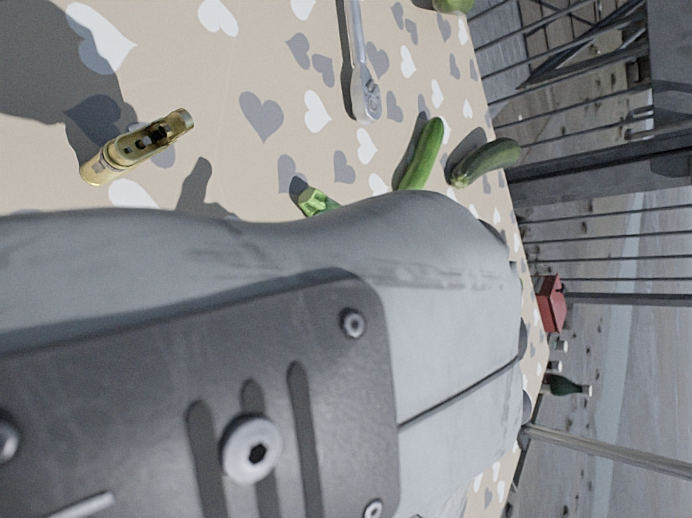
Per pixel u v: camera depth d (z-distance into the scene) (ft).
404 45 1.616
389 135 1.521
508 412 0.211
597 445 2.229
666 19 3.378
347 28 1.348
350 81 1.353
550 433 2.402
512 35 4.084
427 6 1.765
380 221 0.173
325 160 1.251
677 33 3.392
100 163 0.655
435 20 1.818
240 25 1.026
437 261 0.169
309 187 1.125
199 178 0.930
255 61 1.058
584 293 5.482
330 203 1.125
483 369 0.191
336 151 1.291
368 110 1.281
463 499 1.856
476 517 2.020
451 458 0.183
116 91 0.801
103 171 0.684
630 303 5.100
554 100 13.296
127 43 0.819
